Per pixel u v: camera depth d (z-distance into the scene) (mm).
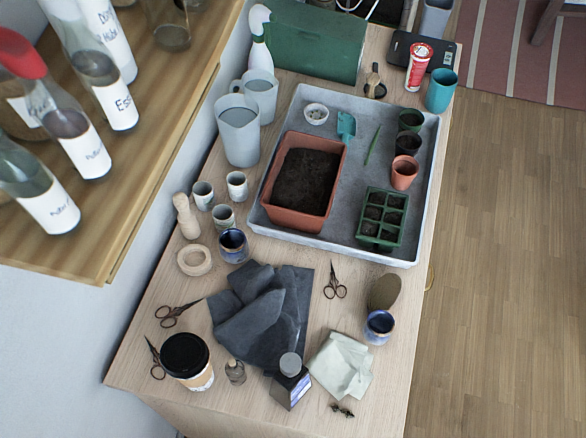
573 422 1762
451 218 2138
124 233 523
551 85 2605
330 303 1034
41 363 737
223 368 943
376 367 977
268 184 1046
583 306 1997
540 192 2263
